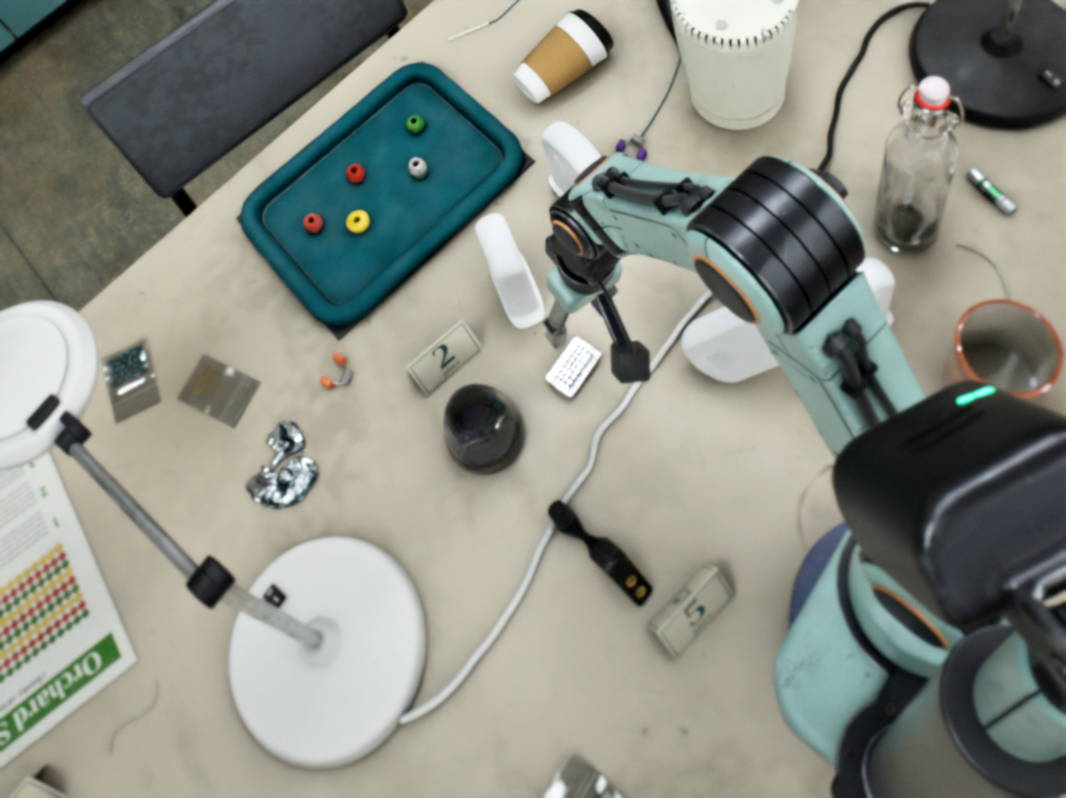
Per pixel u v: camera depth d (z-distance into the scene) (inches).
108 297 48.95
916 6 49.03
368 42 59.70
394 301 46.13
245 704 37.74
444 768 36.22
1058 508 12.15
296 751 36.63
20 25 94.41
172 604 40.89
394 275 45.85
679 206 23.78
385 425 43.18
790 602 37.00
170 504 43.06
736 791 34.34
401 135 50.45
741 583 37.61
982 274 41.99
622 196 26.30
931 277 42.30
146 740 38.44
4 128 94.09
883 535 13.08
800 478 39.14
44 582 42.20
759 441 40.12
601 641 37.43
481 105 50.00
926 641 26.24
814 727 28.84
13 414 34.77
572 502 40.18
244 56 55.34
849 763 28.02
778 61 43.75
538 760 35.83
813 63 48.73
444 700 37.35
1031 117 44.52
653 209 24.74
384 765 36.60
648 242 26.37
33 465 45.01
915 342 41.04
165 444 44.51
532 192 47.80
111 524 43.06
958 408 13.92
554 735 36.14
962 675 16.23
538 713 36.59
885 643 28.25
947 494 12.25
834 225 20.34
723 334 39.50
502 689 37.19
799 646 29.94
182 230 50.21
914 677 28.79
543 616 38.22
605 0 52.98
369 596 38.84
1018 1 43.65
